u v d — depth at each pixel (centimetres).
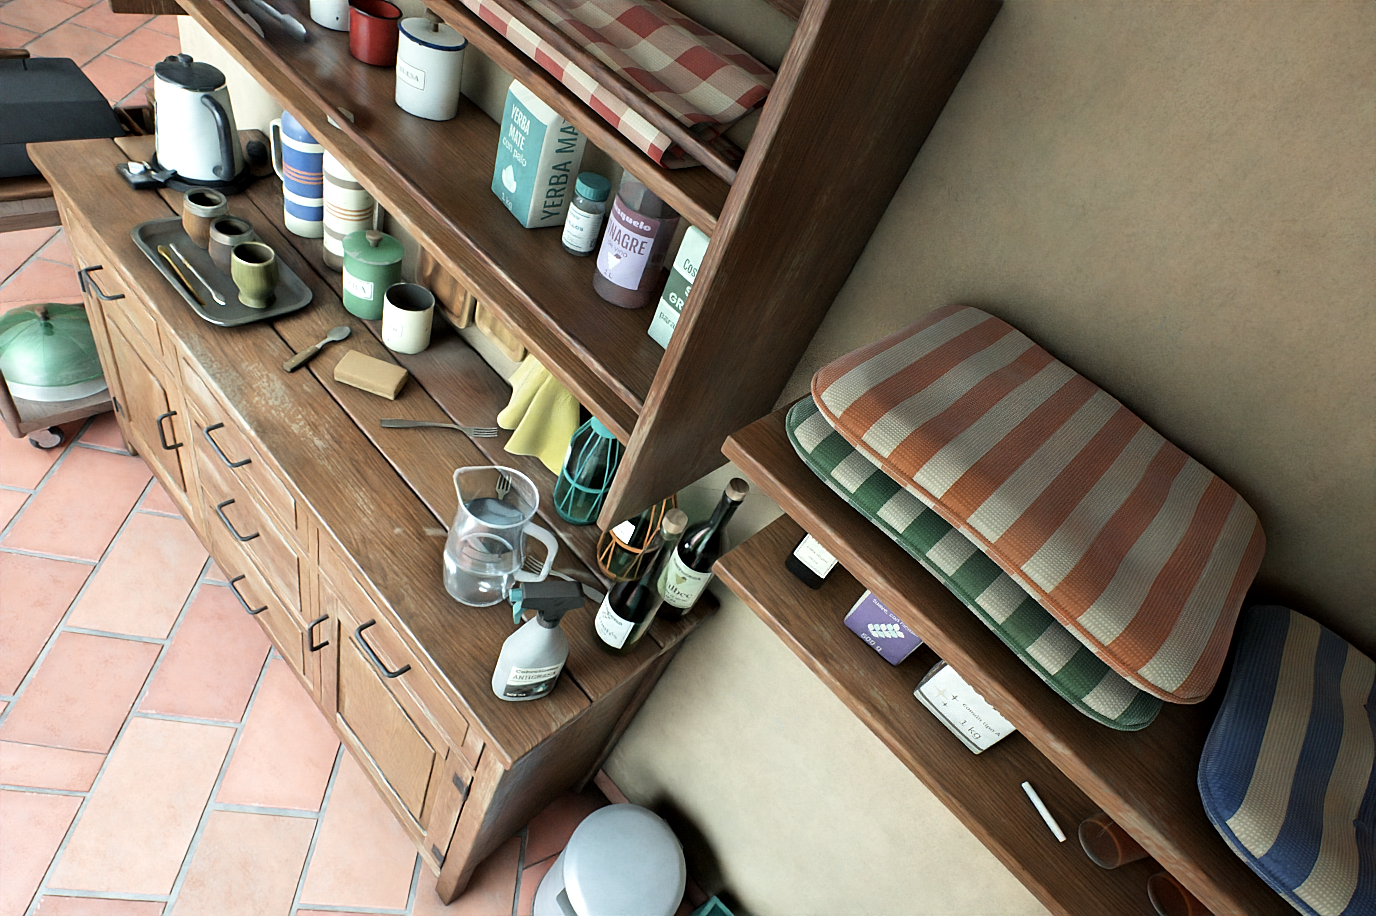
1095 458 63.7
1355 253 62.0
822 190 71.7
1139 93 67.4
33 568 184.7
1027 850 85.7
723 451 67.4
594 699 113.3
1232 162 64.9
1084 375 79.3
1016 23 71.5
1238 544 63.9
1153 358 74.5
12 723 162.6
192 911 151.9
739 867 163.7
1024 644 57.0
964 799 87.4
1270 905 52.2
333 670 154.1
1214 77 63.6
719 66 74.2
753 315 80.7
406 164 107.4
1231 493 69.1
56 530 192.5
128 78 330.0
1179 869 53.1
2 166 160.9
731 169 63.6
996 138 76.4
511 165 103.2
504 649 101.6
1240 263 67.2
